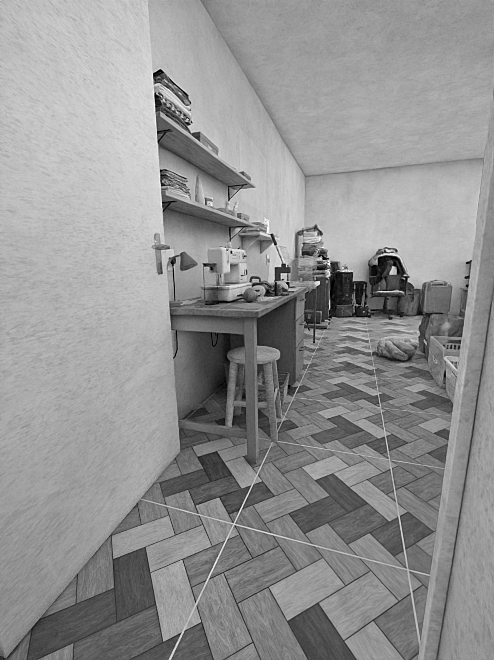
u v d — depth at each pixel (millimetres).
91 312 969
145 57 1175
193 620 827
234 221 2194
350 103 3167
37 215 781
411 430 1749
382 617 824
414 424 1813
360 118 3502
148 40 1188
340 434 1725
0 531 720
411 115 3445
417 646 758
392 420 1865
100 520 1040
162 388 1391
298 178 5194
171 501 1254
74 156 882
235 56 2418
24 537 779
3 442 721
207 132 2069
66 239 868
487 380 222
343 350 3395
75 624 820
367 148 4427
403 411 1975
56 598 878
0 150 688
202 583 925
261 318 2313
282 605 860
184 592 900
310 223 5957
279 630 800
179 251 1817
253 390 1402
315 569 961
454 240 5259
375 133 3916
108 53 990
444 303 5201
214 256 1590
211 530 1112
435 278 5468
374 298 5863
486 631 201
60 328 861
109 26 989
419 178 5238
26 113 741
